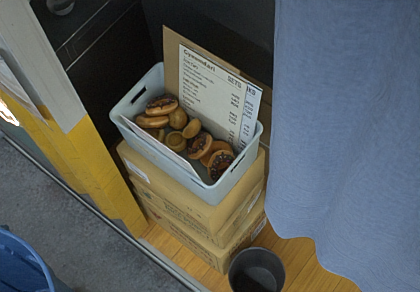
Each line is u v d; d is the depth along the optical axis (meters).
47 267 1.687
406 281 1.012
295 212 1.150
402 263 0.945
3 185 2.693
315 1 0.559
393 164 0.712
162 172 1.672
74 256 2.495
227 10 1.623
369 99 0.686
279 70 0.722
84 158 1.528
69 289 2.056
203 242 1.916
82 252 2.501
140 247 2.399
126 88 2.504
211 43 1.855
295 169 0.946
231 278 1.985
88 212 2.589
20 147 2.667
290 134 0.835
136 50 2.393
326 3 0.549
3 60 1.189
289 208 1.145
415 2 0.486
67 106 1.322
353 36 0.584
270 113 1.901
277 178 1.063
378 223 0.888
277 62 0.719
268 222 2.223
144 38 2.392
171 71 1.621
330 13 0.560
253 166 1.674
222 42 1.798
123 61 2.357
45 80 1.197
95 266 2.466
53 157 2.015
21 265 2.086
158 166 1.664
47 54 1.154
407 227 0.842
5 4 0.975
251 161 1.631
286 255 2.154
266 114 1.924
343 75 0.657
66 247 2.518
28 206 2.629
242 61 1.809
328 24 0.578
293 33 0.632
